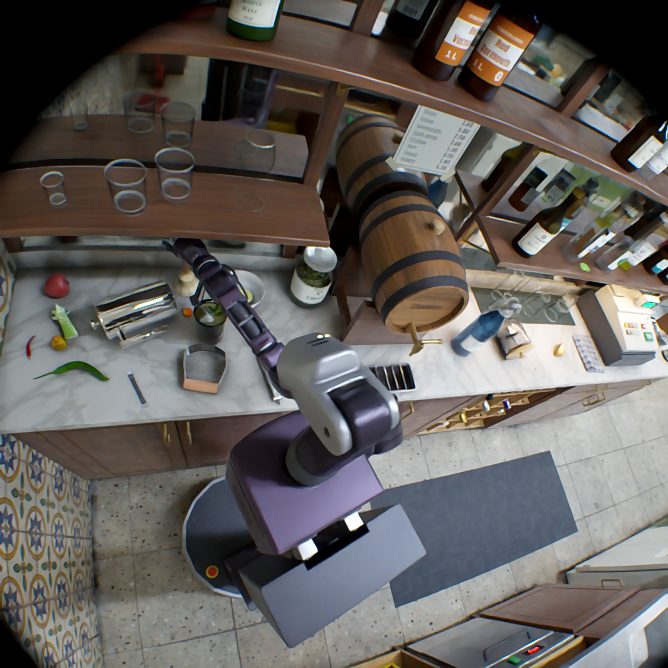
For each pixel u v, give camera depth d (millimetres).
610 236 1212
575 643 1235
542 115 761
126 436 1063
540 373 1504
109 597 1403
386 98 762
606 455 2788
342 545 862
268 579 474
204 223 773
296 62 488
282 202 878
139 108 659
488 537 2132
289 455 435
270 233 825
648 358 1729
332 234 1144
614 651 1111
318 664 1577
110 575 1437
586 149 777
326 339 336
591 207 1230
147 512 1588
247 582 637
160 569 1517
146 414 918
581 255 1223
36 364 861
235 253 1123
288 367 325
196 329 1056
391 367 1233
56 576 1038
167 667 1374
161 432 1088
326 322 1226
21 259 905
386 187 1010
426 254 905
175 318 1046
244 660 1486
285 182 927
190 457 1447
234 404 1009
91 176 721
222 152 807
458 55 575
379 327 1148
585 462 2669
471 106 621
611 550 2239
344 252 1234
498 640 1437
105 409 886
